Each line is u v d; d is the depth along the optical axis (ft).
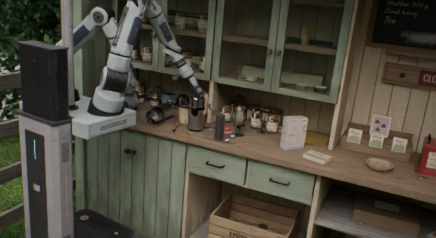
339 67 7.282
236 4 8.717
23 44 6.200
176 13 8.647
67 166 6.541
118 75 6.452
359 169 6.991
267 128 8.393
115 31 6.805
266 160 7.228
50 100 6.140
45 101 6.207
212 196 9.642
